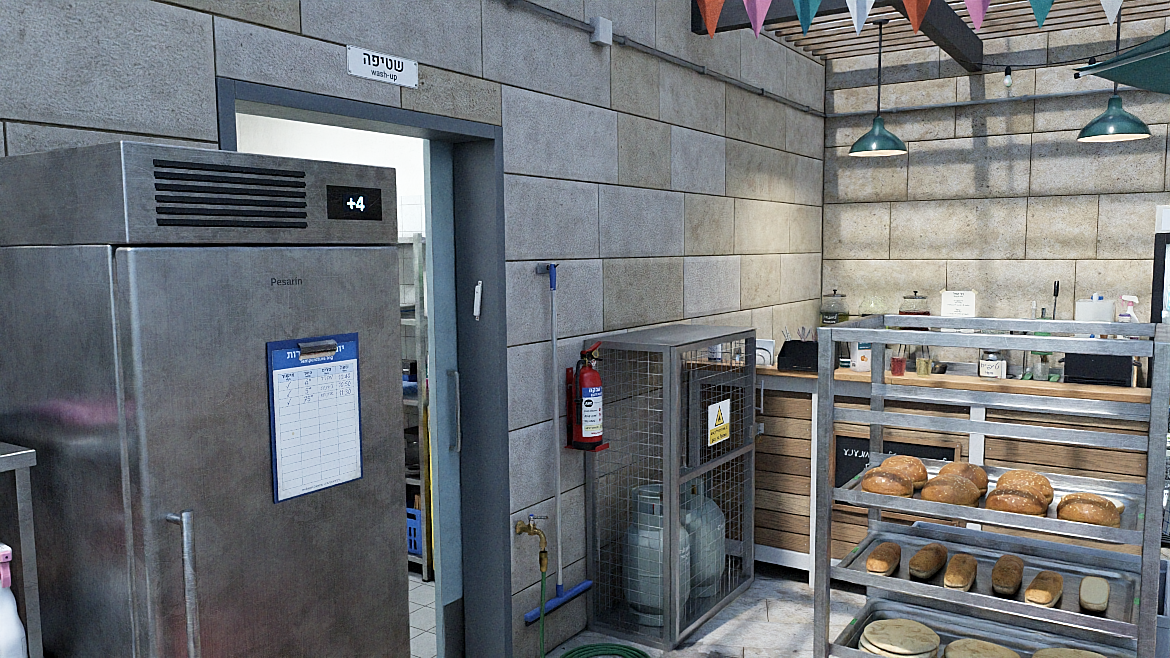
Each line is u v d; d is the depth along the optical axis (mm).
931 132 5878
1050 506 1717
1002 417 3815
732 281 5071
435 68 2970
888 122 6025
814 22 5120
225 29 2305
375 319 1921
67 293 1581
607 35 3750
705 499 4222
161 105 2169
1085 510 1541
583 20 3685
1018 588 1697
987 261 5759
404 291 5014
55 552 1692
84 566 1634
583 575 3886
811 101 6031
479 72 3152
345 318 1850
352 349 1862
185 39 2214
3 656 1565
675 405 3566
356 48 2671
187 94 2225
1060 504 1588
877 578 1693
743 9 4333
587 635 3852
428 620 4021
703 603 4098
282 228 1713
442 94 2998
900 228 6043
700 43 4593
